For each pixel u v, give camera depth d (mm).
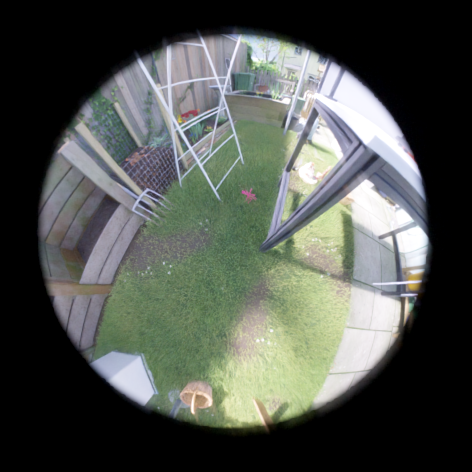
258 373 470
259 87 1987
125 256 791
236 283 702
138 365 399
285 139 1463
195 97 1329
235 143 1339
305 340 565
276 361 508
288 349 539
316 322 598
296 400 330
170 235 867
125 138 821
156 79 657
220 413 323
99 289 549
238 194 1023
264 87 1945
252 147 1352
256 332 612
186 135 1468
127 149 922
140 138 1002
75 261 546
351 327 554
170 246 836
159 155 845
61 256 430
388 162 76
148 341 549
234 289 727
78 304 380
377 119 240
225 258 779
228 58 1159
